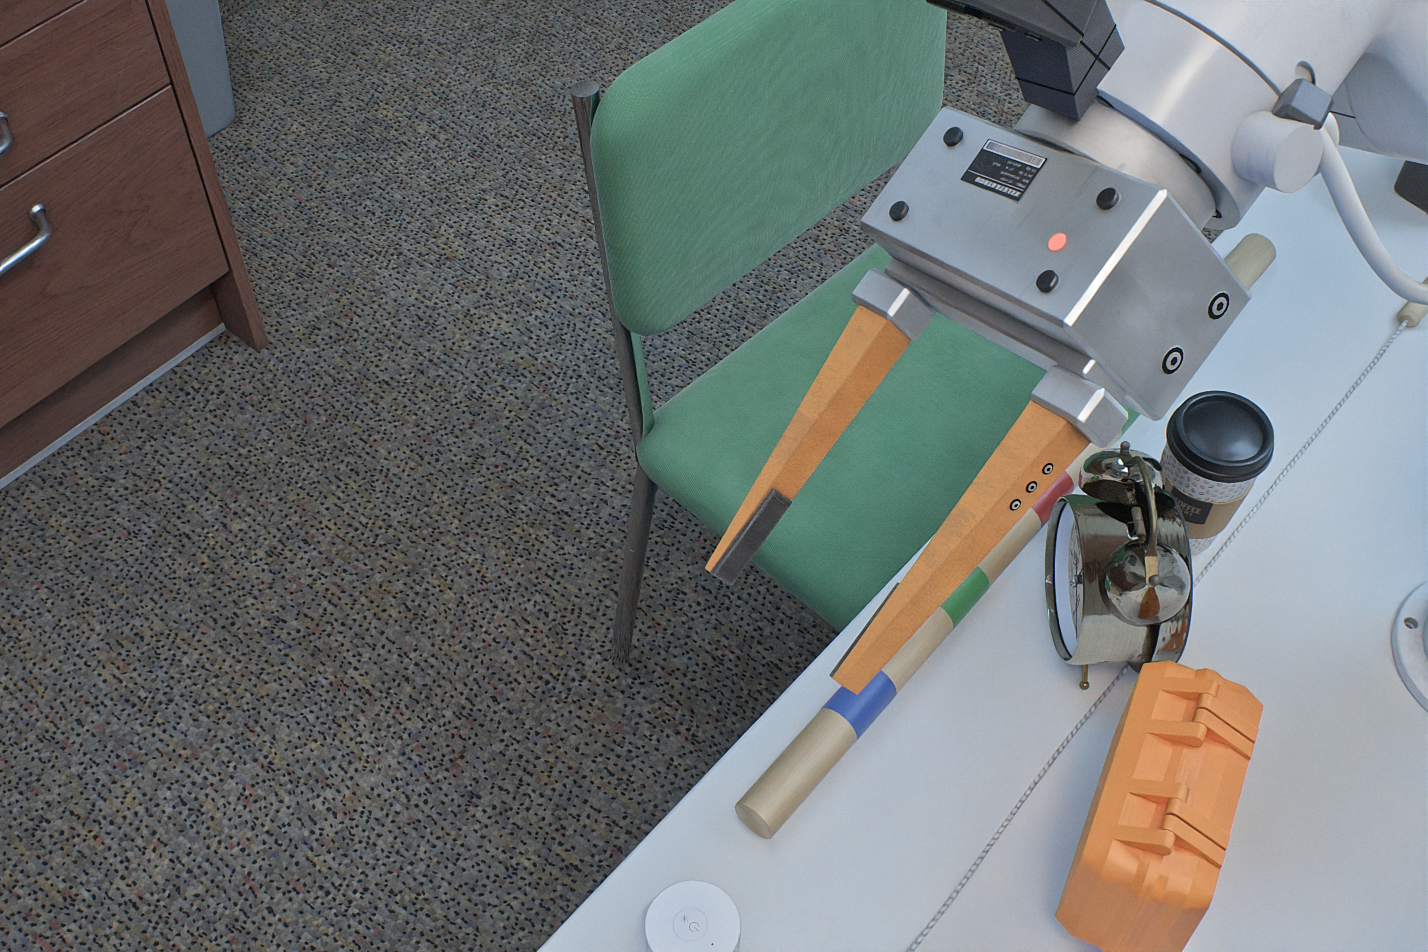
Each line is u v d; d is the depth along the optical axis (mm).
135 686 1835
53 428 2018
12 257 1694
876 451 1466
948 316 503
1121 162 448
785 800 942
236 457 2033
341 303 2192
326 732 1802
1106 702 1010
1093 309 429
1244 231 1261
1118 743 874
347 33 2537
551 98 2448
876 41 1396
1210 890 823
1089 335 433
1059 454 446
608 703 1827
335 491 2002
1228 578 1066
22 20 1605
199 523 1972
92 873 1701
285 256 2244
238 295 2058
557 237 2270
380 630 1882
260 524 1971
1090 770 981
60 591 1911
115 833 1728
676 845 950
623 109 1227
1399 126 500
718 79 1275
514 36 2536
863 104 1428
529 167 2356
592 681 1844
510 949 1655
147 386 2101
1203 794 849
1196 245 440
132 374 2075
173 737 1797
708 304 2196
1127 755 866
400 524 1973
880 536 1407
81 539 1956
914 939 917
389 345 2147
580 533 1967
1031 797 970
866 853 948
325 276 2222
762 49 1296
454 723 1810
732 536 504
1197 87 440
